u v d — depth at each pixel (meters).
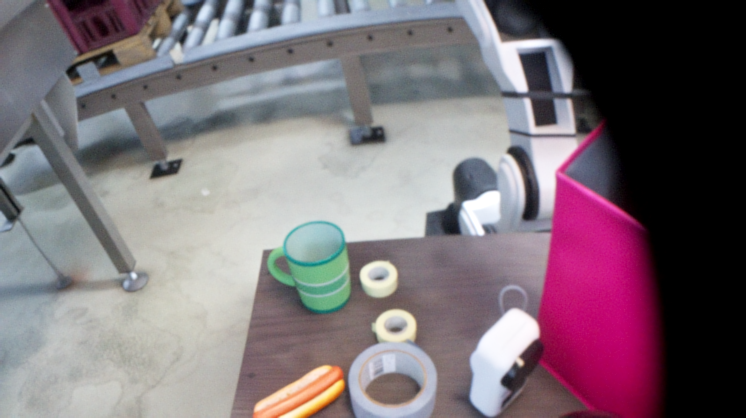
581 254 0.353
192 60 1.870
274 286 0.807
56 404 1.846
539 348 0.426
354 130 1.918
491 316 0.580
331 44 1.587
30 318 2.229
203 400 1.551
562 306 0.419
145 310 1.907
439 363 0.590
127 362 1.797
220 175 2.188
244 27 2.339
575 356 0.430
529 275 0.573
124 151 2.753
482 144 1.537
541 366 0.505
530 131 0.610
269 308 0.786
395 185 1.651
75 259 2.330
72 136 1.615
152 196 2.340
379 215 1.612
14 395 1.985
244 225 1.918
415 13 1.352
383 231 1.565
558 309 0.429
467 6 0.590
